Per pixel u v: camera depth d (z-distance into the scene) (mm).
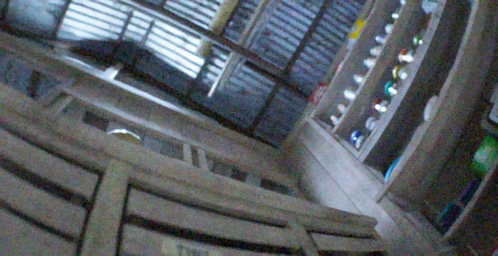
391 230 1140
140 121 1515
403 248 1015
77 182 321
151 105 1887
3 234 161
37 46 1480
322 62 2301
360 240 638
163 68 2421
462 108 806
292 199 630
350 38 1690
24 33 1537
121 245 287
